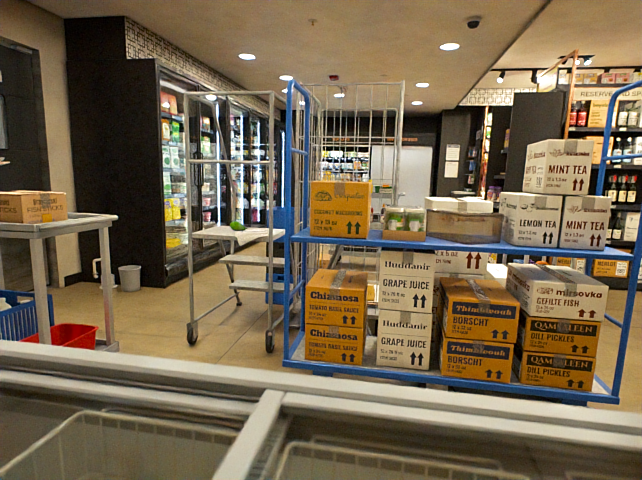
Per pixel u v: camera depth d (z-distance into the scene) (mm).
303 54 4552
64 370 616
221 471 398
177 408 552
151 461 581
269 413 497
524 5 3132
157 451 576
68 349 647
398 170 2560
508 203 1830
